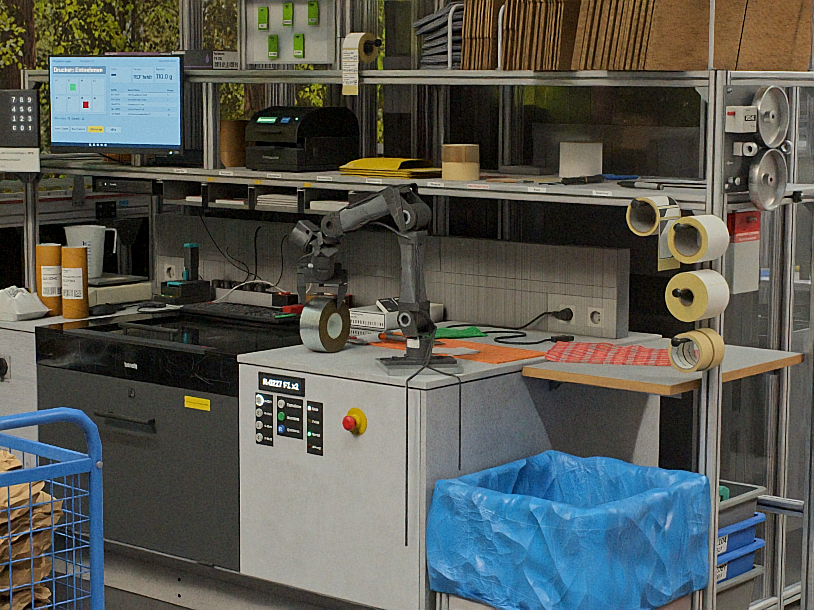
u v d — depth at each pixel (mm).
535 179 5187
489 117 6507
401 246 4638
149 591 5493
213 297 6083
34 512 3547
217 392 4962
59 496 5450
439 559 4482
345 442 4678
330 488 4727
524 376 4806
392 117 7448
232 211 6678
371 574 4662
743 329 5703
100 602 3599
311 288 5978
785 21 4885
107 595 5638
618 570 4249
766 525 5819
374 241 5782
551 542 4266
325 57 5446
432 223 6082
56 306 5664
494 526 4369
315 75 5341
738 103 4531
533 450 4867
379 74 5182
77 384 5347
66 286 5590
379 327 5404
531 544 4299
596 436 5100
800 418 6063
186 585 5384
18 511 3518
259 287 5958
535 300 5396
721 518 4854
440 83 5043
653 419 5329
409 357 4652
